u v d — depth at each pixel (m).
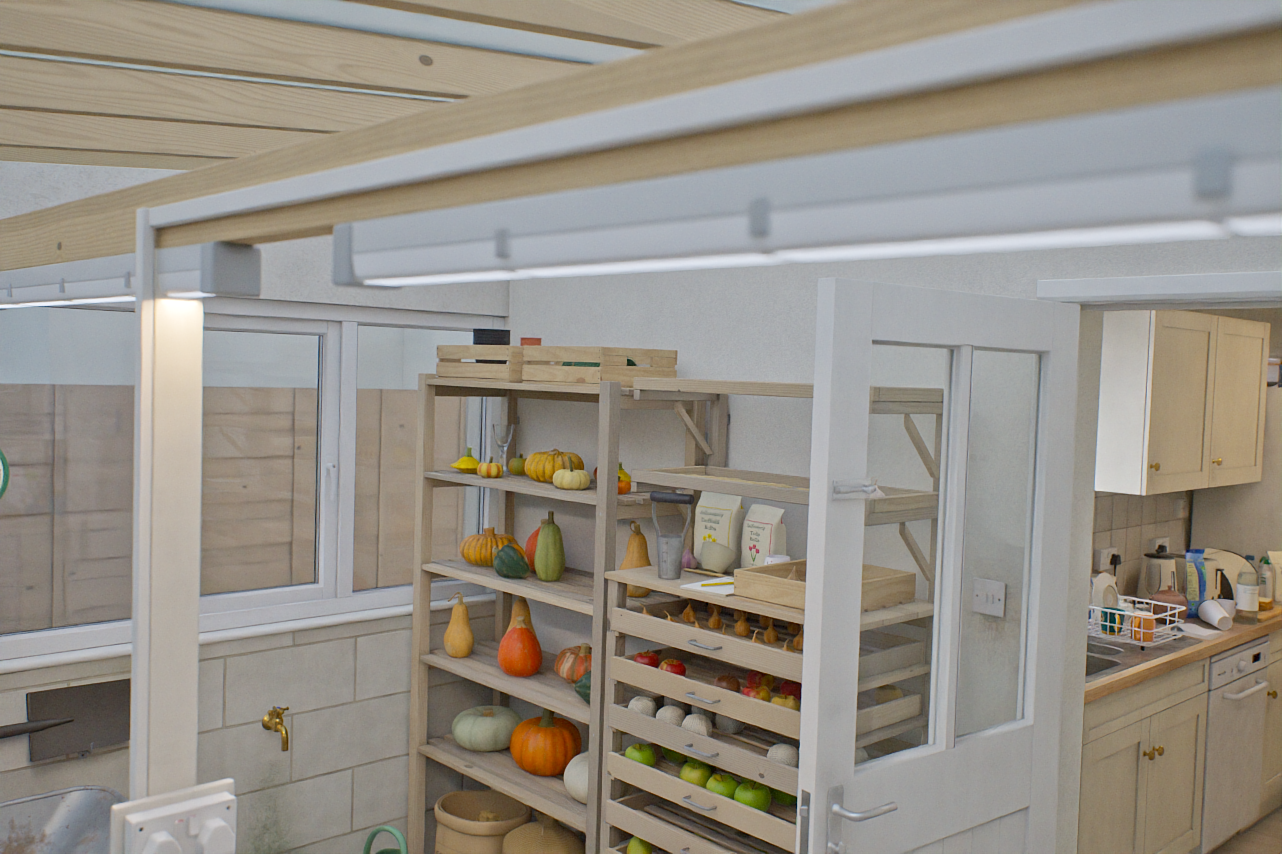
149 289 1.582
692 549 3.477
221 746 3.551
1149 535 5.179
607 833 3.186
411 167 1.091
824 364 2.132
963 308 2.358
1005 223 0.659
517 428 4.209
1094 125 0.618
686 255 0.850
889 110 0.718
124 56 1.768
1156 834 3.959
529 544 3.832
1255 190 0.562
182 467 1.627
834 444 2.135
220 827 1.618
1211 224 0.578
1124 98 0.611
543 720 3.756
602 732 3.263
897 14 0.713
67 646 3.267
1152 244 2.522
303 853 3.767
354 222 1.195
